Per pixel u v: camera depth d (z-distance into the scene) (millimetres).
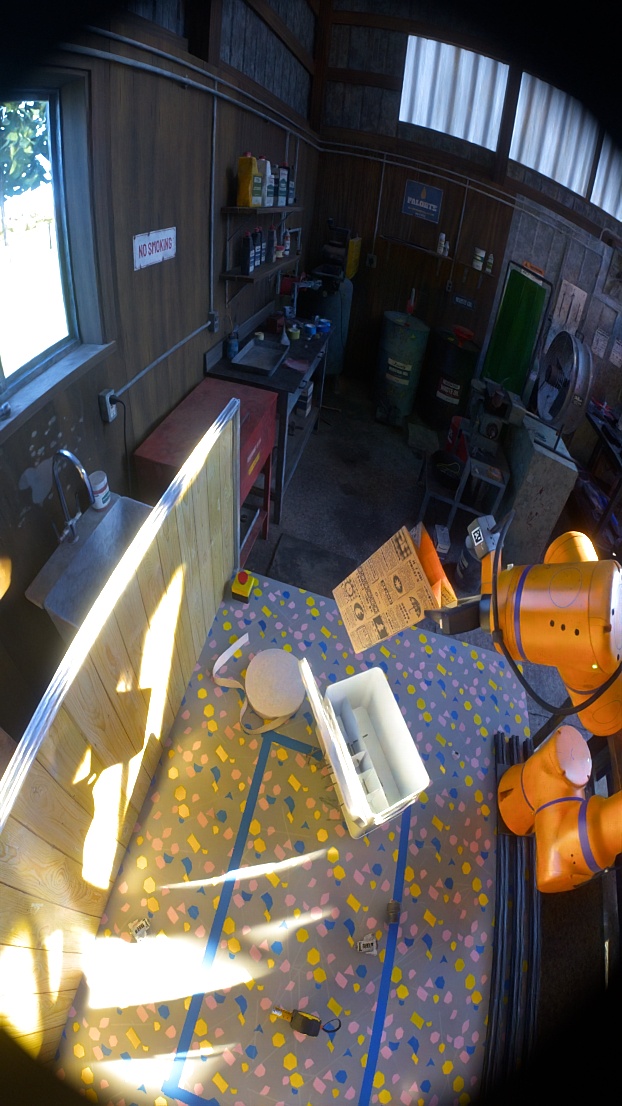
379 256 3790
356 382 4679
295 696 1172
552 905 1308
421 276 3749
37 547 1237
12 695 1190
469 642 2342
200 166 1548
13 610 1154
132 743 829
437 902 822
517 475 2492
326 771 1056
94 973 632
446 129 2824
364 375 4684
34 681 1319
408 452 3728
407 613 613
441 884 853
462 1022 611
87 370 1261
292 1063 570
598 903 1258
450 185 3052
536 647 362
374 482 3324
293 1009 655
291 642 1324
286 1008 656
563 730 807
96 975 631
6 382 1038
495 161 2733
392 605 640
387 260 3785
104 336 1332
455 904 815
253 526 2497
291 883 855
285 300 3575
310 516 2951
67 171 940
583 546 455
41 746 487
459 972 697
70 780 576
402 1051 582
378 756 1089
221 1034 601
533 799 829
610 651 276
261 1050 586
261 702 1149
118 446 1632
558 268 3023
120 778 783
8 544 1083
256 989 680
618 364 3198
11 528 1085
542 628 349
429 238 3472
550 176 2624
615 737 1014
